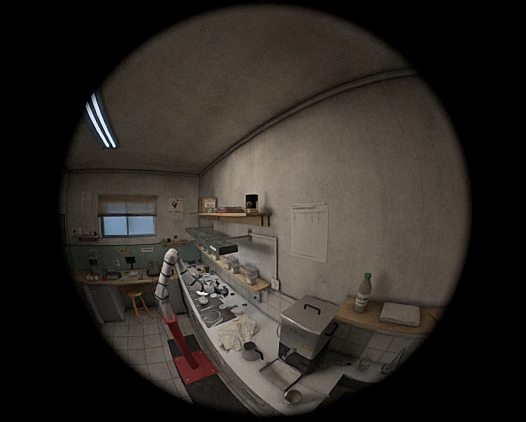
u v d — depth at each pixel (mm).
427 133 278
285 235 977
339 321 605
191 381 564
